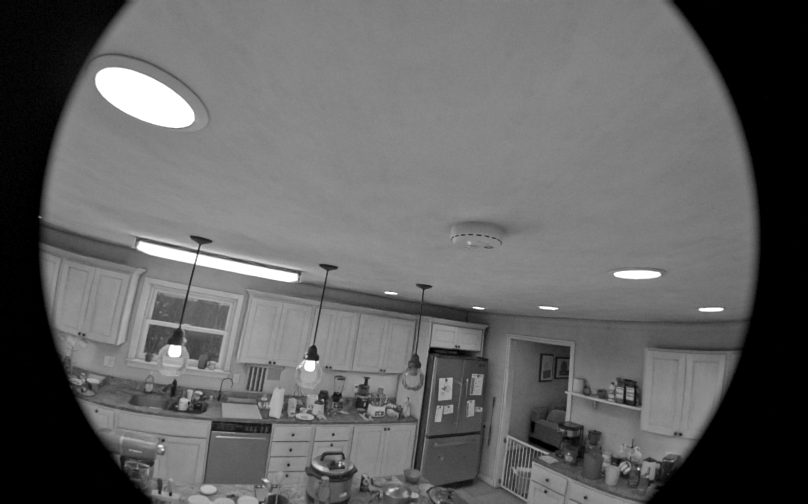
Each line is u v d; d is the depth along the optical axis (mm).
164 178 730
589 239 734
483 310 4488
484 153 438
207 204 916
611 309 2207
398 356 4298
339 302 4340
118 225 1646
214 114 427
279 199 774
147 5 241
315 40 282
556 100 314
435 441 3807
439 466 3781
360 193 657
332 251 1409
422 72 307
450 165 486
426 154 464
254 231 1216
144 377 3104
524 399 5795
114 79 344
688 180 405
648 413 2459
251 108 404
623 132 340
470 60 283
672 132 319
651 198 480
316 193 695
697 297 1298
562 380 6421
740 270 779
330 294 4295
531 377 5963
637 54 236
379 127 413
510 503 3587
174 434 2665
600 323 3399
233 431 2924
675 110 286
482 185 538
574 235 722
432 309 5068
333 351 3877
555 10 217
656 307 1805
